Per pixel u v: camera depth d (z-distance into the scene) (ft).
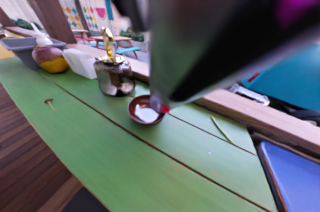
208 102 0.988
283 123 0.842
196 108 1.047
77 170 0.458
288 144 0.875
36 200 1.877
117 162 0.522
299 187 0.606
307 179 0.659
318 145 0.680
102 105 0.853
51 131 0.586
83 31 11.625
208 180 0.520
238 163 0.620
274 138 0.918
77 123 0.668
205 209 0.418
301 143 0.747
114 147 0.584
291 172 0.694
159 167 0.538
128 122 0.753
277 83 4.425
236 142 0.761
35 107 0.707
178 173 0.527
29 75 1.043
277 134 0.819
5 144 2.563
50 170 2.371
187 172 0.538
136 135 0.678
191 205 0.424
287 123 0.854
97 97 0.928
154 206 0.405
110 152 0.557
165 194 0.445
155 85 0.200
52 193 2.038
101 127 0.678
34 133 3.029
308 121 4.475
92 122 0.697
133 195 0.424
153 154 0.590
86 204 0.742
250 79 5.217
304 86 3.940
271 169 0.643
